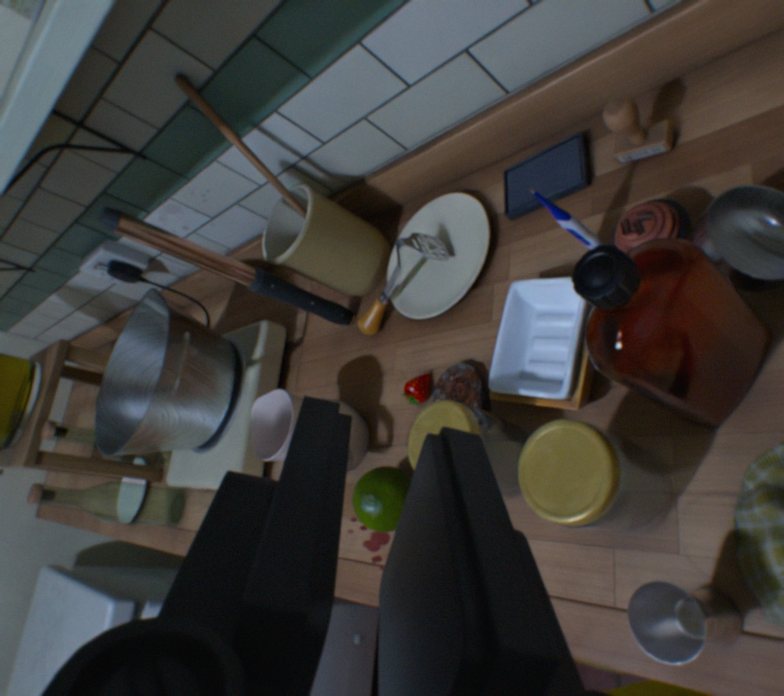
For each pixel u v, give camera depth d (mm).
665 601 375
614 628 440
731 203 434
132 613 1240
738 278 399
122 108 682
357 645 1660
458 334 652
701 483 424
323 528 52
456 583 51
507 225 645
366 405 735
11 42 606
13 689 1501
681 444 443
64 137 751
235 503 63
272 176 698
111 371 939
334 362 815
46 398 1004
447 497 63
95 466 1050
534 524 514
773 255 430
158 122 700
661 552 431
